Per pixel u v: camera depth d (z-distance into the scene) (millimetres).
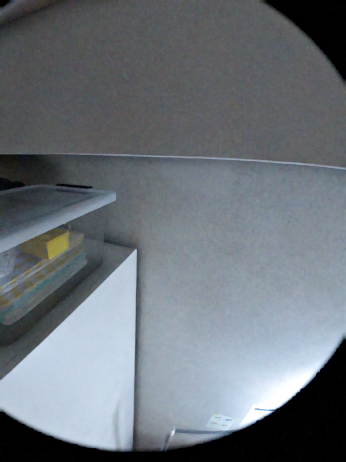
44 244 391
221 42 244
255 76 239
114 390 651
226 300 615
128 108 315
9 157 845
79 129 358
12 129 424
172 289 682
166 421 881
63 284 485
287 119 237
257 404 657
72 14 310
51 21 328
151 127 308
